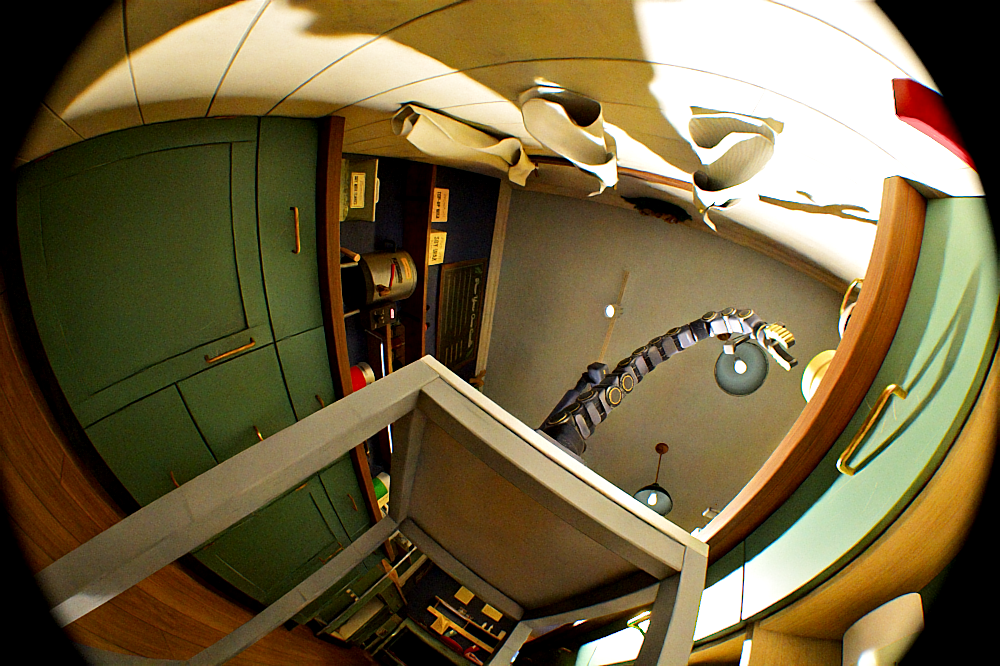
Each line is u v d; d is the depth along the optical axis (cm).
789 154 22.2
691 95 22.0
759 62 10.1
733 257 145.0
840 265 62.4
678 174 63.2
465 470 35.0
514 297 251.7
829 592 9.9
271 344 64.9
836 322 108.4
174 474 44.1
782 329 38.5
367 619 183.9
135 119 14.3
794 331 131.3
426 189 135.7
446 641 290.0
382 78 31.9
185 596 35.4
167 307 38.3
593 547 27.4
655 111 30.8
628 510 23.2
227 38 10.7
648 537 20.9
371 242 140.5
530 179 178.7
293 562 90.4
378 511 125.6
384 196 134.6
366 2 12.8
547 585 35.8
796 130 16.0
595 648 52.8
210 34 8.5
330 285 69.6
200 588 47.5
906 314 10.3
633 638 41.1
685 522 221.6
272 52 17.1
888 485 8.3
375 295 104.2
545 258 223.3
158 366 38.4
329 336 78.6
